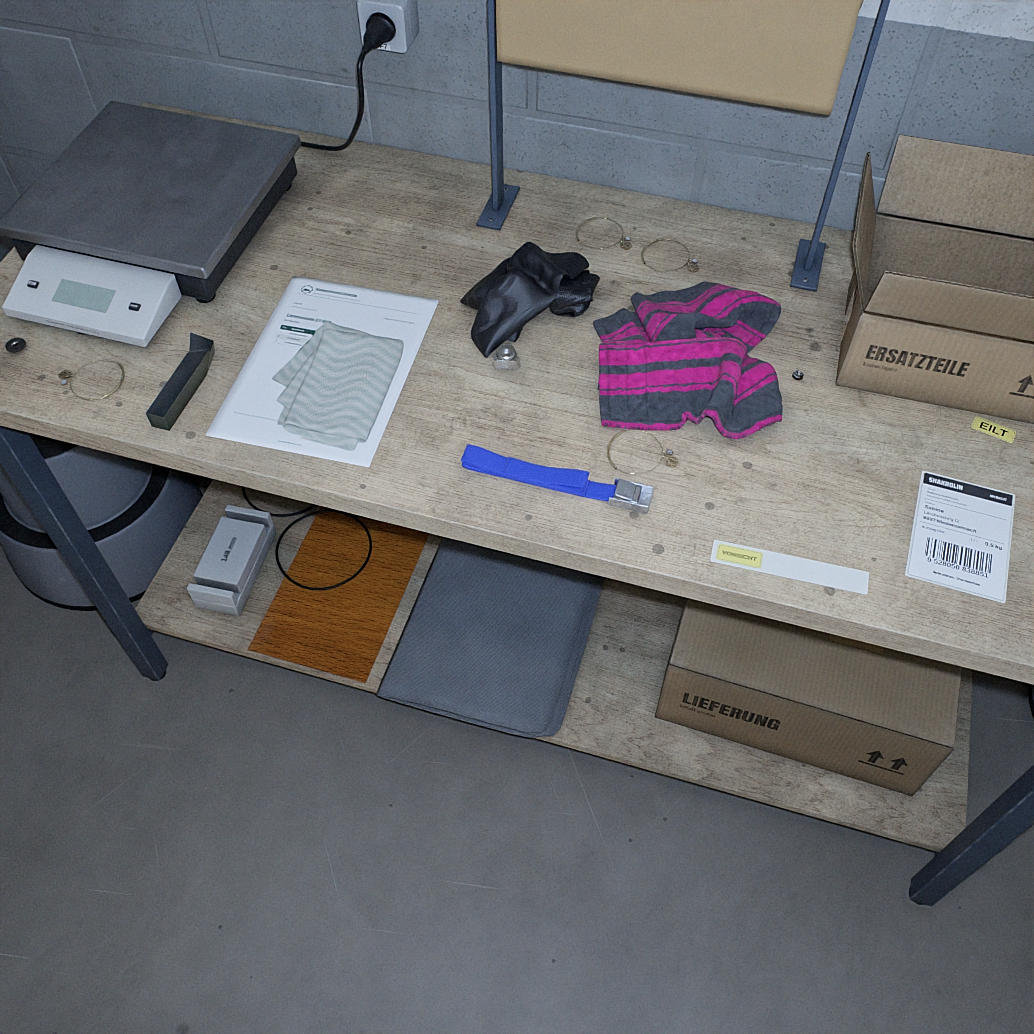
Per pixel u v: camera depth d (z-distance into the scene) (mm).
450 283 1391
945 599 1095
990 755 1937
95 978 1715
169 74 1594
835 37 1080
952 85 1254
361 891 1796
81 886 1804
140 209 1370
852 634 1099
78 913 1777
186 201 1379
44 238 1343
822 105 1142
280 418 1246
